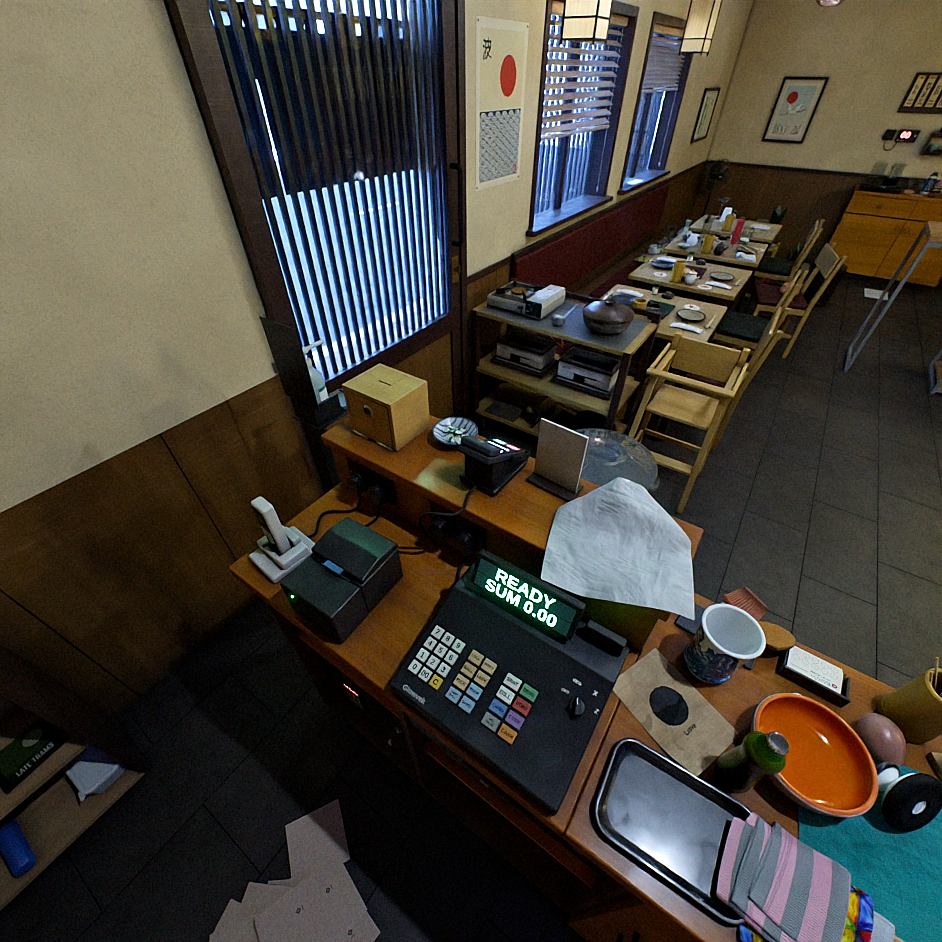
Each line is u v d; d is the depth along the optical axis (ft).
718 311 8.631
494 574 2.625
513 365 8.443
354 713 5.021
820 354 12.201
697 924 1.915
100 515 4.253
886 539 7.366
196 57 3.393
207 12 3.344
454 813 4.351
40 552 3.959
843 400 10.491
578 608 2.389
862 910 1.884
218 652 5.870
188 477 4.845
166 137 3.562
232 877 4.238
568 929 3.995
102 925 3.996
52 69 2.937
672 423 9.761
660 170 14.013
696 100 14.108
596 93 9.224
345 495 3.831
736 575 6.820
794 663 2.711
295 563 3.222
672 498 8.043
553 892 3.937
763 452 9.035
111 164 3.355
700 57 12.903
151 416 4.287
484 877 4.249
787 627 6.185
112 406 3.982
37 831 4.234
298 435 5.902
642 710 2.552
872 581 6.755
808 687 2.630
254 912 4.023
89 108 3.147
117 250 3.583
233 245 4.300
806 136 16.083
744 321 10.294
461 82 5.604
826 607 6.421
